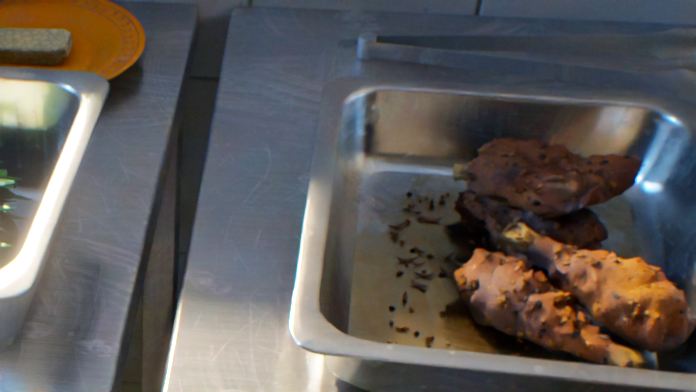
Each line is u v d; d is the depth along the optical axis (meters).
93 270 0.826
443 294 0.793
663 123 0.834
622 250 0.820
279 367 0.750
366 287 0.801
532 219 0.793
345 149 0.879
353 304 0.789
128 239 0.849
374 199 0.872
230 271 0.820
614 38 0.988
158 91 0.991
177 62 1.024
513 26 1.048
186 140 1.232
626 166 0.766
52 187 0.735
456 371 0.685
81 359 0.762
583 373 0.649
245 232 0.850
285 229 0.851
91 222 0.865
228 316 0.786
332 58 1.020
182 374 0.749
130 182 0.899
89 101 0.805
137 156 0.924
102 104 0.802
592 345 0.720
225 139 0.936
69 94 0.823
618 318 0.719
